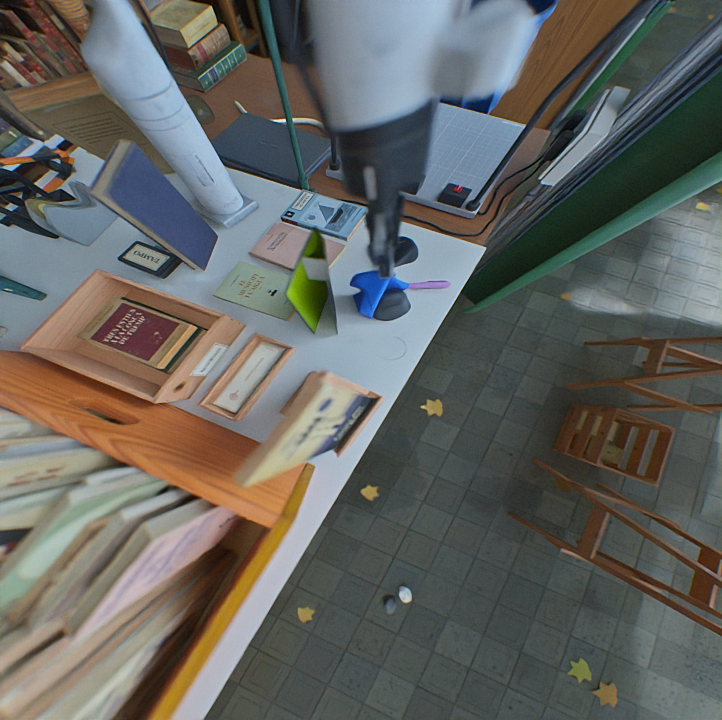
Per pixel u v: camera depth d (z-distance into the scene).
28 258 0.414
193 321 0.374
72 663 0.164
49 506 0.172
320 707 0.864
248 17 1.623
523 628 0.916
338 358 0.368
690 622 0.919
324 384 0.152
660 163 0.431
